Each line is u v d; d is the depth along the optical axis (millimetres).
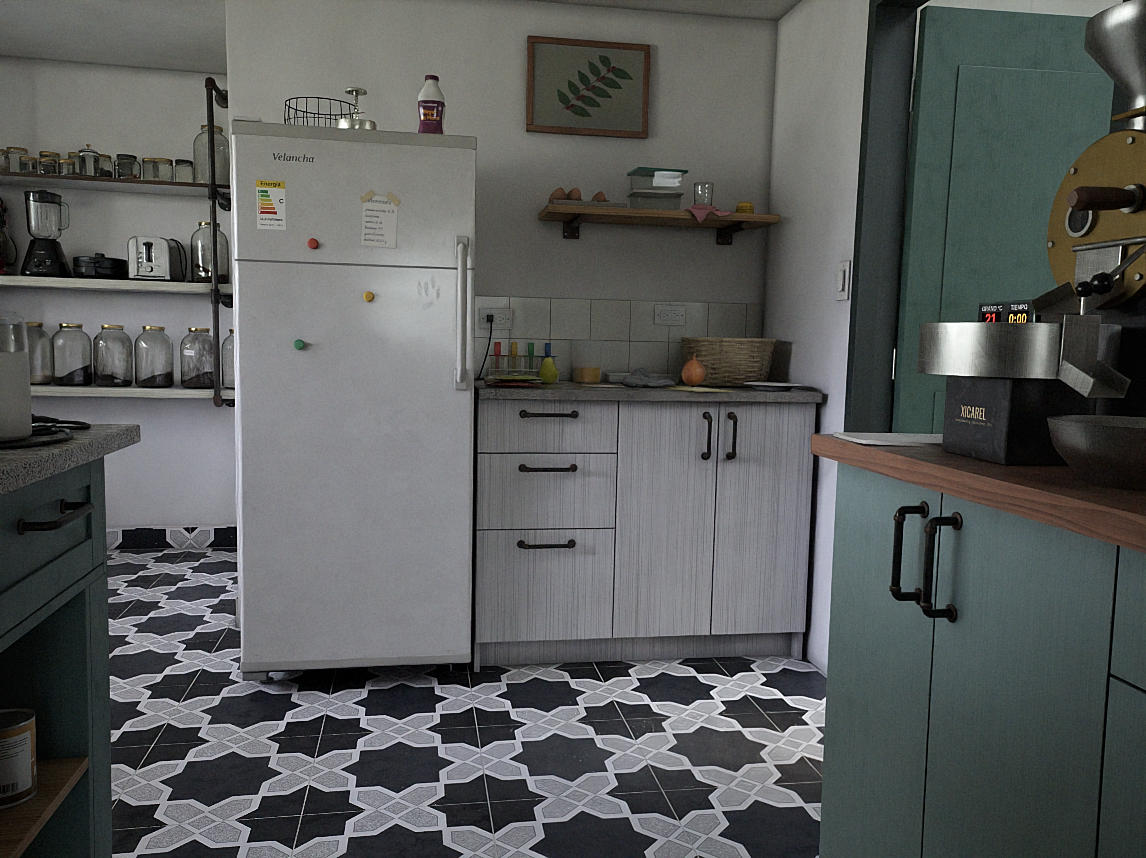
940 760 1325
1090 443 1051
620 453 2911
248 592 2659
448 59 3227
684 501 2964
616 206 3179
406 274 2637
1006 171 2758
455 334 2679
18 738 1285
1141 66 1272
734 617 3036
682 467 2951
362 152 2582
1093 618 1032
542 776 2248
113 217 4297
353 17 3161
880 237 2763
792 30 3279
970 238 2762
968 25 2694
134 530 4452
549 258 3360
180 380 4421
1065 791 1078
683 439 2941
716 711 2664
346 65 3173
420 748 2386
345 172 2580
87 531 1433
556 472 2883
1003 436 1249
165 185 4048
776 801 2157
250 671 2684
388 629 2739
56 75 4198
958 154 2727
